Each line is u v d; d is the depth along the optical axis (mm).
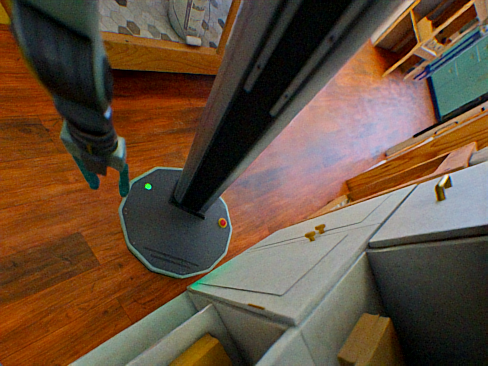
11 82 632
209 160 374
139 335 675
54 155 674
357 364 226
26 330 598
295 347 212
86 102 172
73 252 677
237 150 330
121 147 257
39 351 609
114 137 243
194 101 1000
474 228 222
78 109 189
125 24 612
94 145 226
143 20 646
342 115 1896
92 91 161
